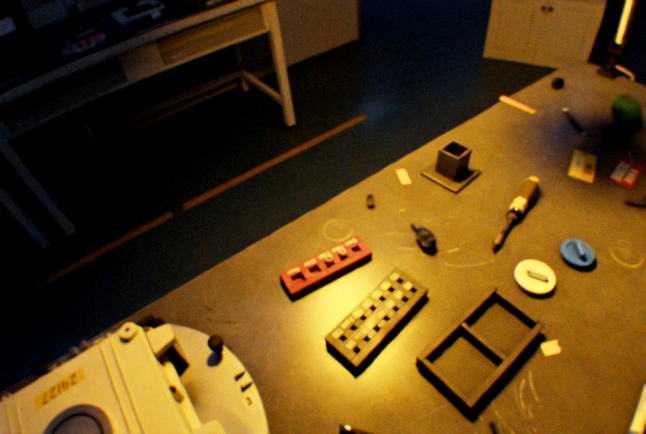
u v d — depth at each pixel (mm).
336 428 496
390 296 597
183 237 1924
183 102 2726
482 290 613
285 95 2307
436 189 778
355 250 685
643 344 519
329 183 2094
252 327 608
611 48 983
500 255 655
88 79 1627
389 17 3643
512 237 678
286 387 539
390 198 773
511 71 2749
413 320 590
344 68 2983
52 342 1576
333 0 2946
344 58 3103
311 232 731
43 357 1529
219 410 498
